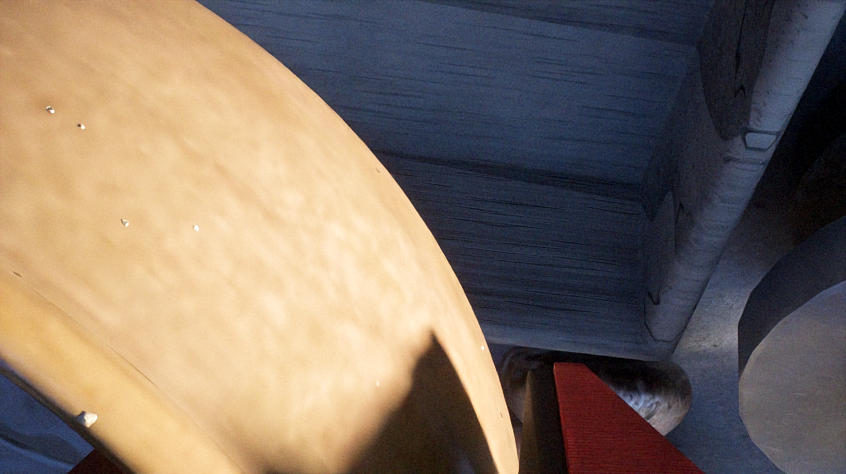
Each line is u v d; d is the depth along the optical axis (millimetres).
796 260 448
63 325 140
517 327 475
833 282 434
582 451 160
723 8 427
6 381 238
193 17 178
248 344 153
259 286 157
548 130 480
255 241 159
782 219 524
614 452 160
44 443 240
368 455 159
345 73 466
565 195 491
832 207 491
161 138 159
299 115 175
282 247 161
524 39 451
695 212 432
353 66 463
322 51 459
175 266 152
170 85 165
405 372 166
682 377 555
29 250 146
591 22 445
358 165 179
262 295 157
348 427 158
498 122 478
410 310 171
